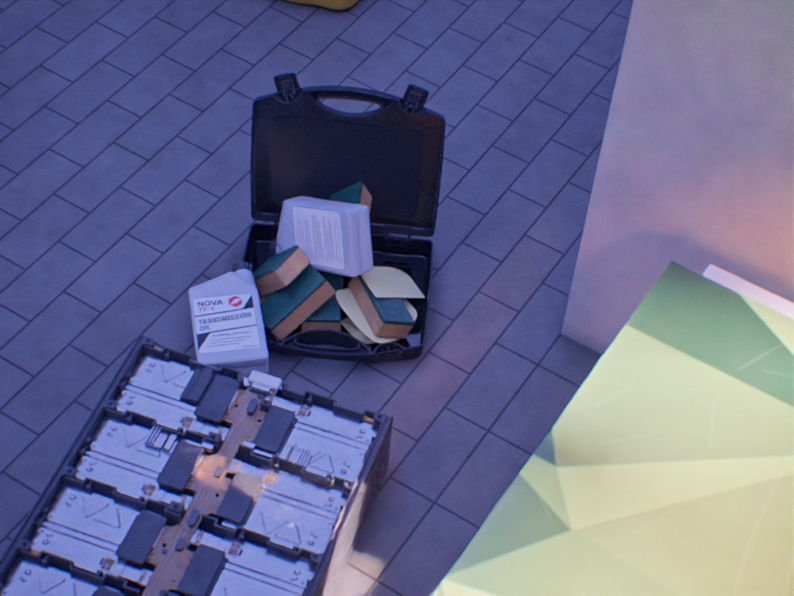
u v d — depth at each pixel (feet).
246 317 9.760
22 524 8.473
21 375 9.788
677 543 6.395
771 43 7.882
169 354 9.373
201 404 9.114
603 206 9.304
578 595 6.203
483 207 11.034
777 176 8.411
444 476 9.479
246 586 8.381
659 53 8.323
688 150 8.646
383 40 12.186
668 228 9.119
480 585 6.204
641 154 8.862
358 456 8.986
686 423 6.809
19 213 10.708
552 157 11.422
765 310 7.280
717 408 6.875
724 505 6.535
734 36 7.981
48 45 11.886
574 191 11.200
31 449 9.423
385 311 10.005
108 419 9.051
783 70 7.947
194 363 9.309
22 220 10.666
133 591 8.275
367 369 9.993
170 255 10.539
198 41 12.033
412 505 9.325
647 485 6.577
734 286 7.382
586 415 6.802
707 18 8.003
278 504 8.736
